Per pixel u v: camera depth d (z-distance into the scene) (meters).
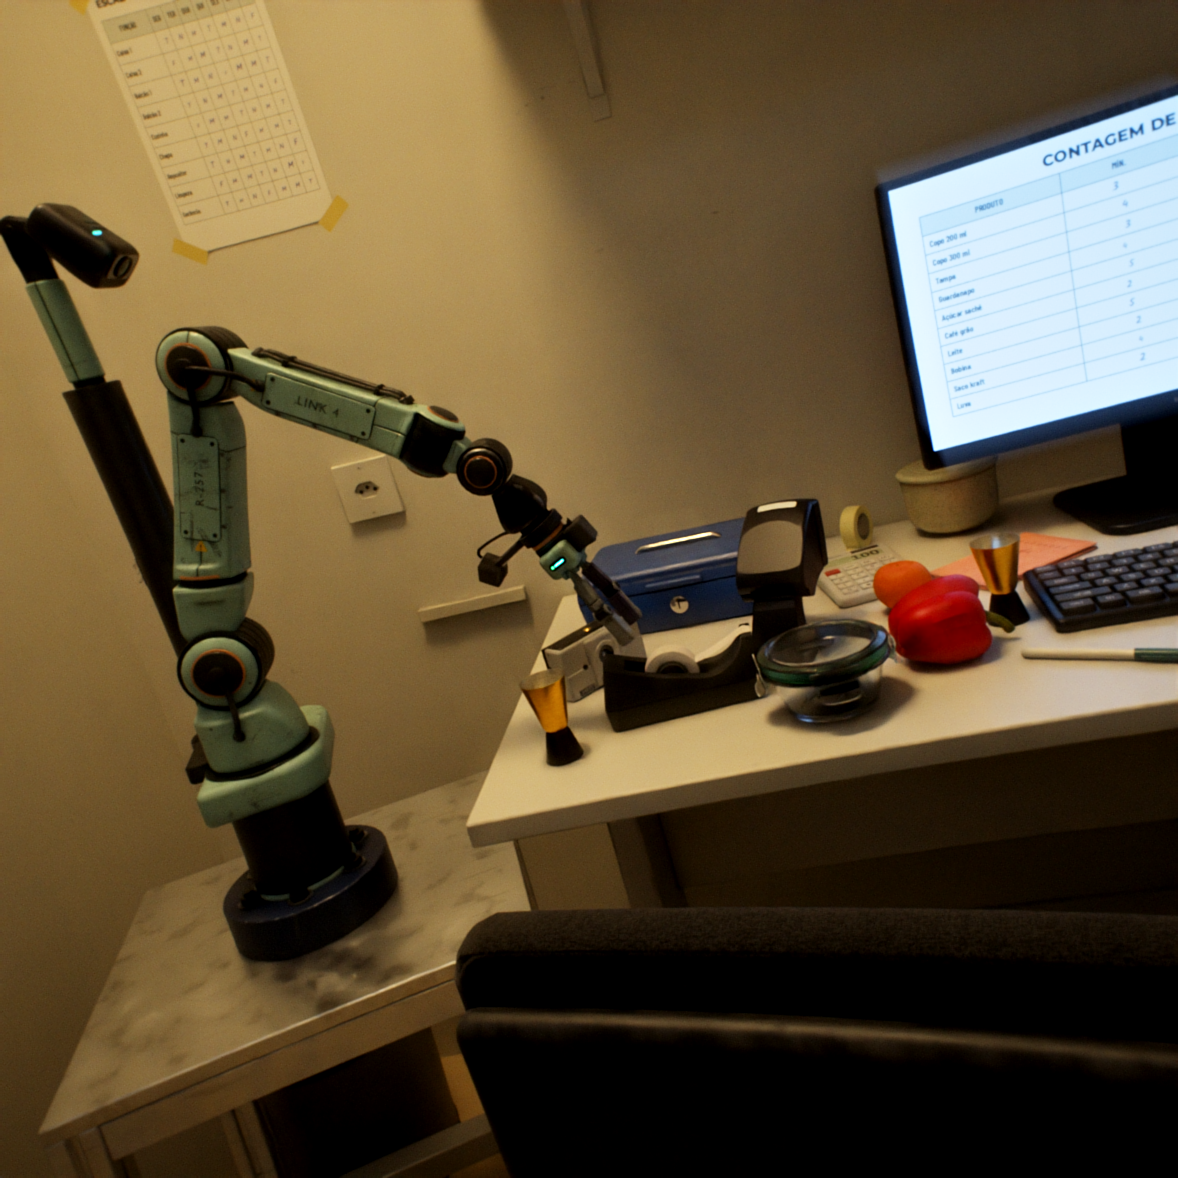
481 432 1.514
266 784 1.081
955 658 1.000
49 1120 0.983
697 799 0.933
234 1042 1.002
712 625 1.284
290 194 1.444
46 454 1.583
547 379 1.481
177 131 1.438
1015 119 1.333
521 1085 0.467
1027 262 1.206
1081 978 0.393
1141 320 1.214
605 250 1.423
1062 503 1.341
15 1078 1.319
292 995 1.042
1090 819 1.416
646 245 1.415
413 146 1.411
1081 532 1.261
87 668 1.558
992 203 1.195
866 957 0.419
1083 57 1.310
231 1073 0.997
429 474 1.005
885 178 1.364
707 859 1.496
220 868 1.341
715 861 1.495
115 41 1.415
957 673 0.995
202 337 0.991
